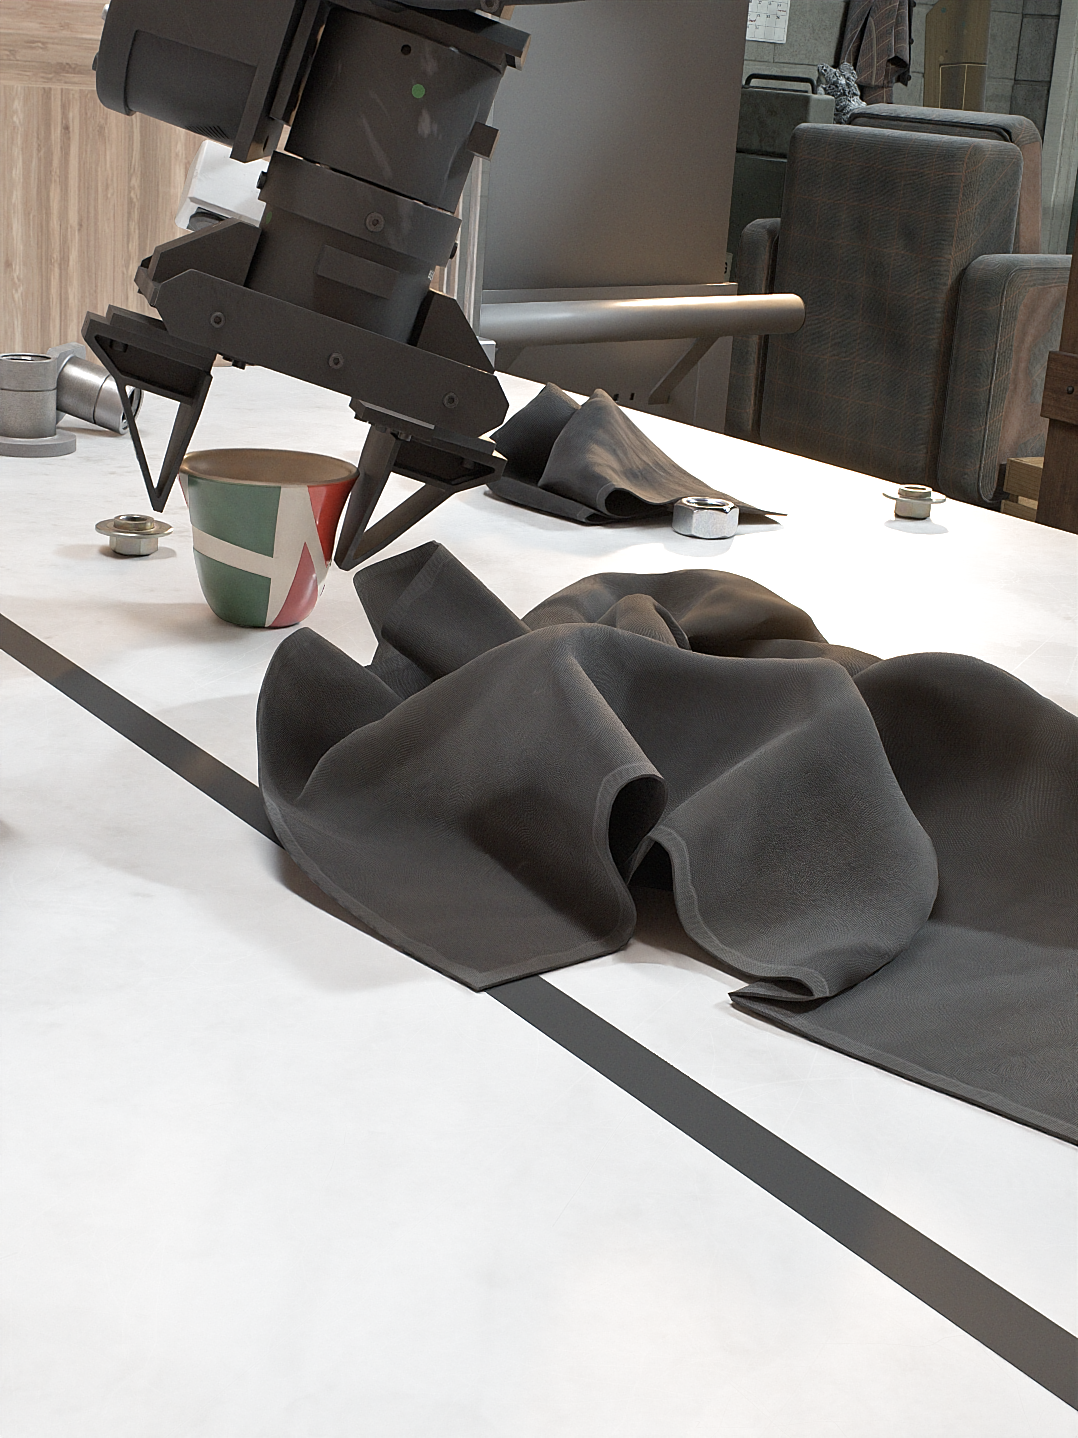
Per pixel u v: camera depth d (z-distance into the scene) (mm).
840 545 915
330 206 667
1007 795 547
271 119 690
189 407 694
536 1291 351
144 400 1140
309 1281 349
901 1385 333
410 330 699
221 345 656
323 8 676
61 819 541
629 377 1576
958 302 4110
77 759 585
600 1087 421
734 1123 411
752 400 4614
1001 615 816
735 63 1578
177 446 695
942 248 4115
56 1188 371
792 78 4857
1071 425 2121
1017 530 972
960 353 4102
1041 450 4165
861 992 470
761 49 6461
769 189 4768
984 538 950
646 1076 427
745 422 4633
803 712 522
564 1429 316
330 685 568
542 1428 316
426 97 665
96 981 452
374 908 492
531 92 1456
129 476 949
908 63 6560
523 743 504
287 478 748
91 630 708
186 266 678
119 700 637
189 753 596
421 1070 423
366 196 666
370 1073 420
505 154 1455
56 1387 317
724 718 535
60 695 638
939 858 546
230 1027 435
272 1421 313
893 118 4371
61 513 870
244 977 459
